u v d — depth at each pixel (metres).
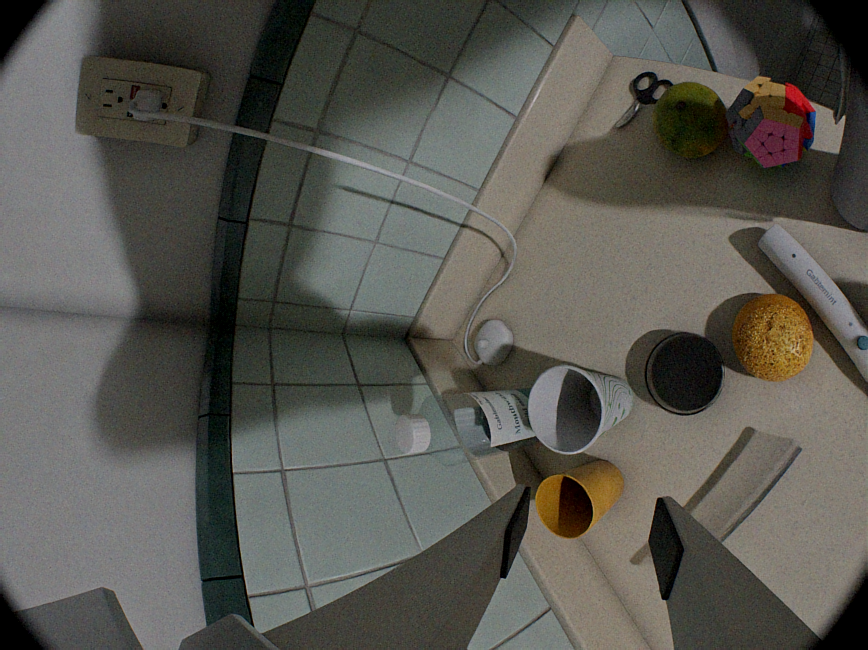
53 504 0.131
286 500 0.246
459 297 0.503
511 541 0.077
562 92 0.326
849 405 0.120
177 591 0.147
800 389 0.159
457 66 0.278
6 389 0.154
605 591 0.260
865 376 0.106
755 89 0.135
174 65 0.180
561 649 0.203
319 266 0.382
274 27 0.190
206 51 0.186
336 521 0.249
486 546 0.067
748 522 0.173
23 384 0.171
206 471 0.223
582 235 0.364
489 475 0.352
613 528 0.287
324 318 0.438
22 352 0.188
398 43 0.243
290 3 0.179
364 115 0.284
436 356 0.509
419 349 0.505
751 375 0.198
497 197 0.404
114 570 0.130
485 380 0.491
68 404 0.194
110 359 0.256
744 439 0.195
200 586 0.159
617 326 0.320
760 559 0.153
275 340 0.397
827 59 0.329
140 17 0.134
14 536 0.092
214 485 0.218
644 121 0.284
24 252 0.190
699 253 0.245
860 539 0.083
